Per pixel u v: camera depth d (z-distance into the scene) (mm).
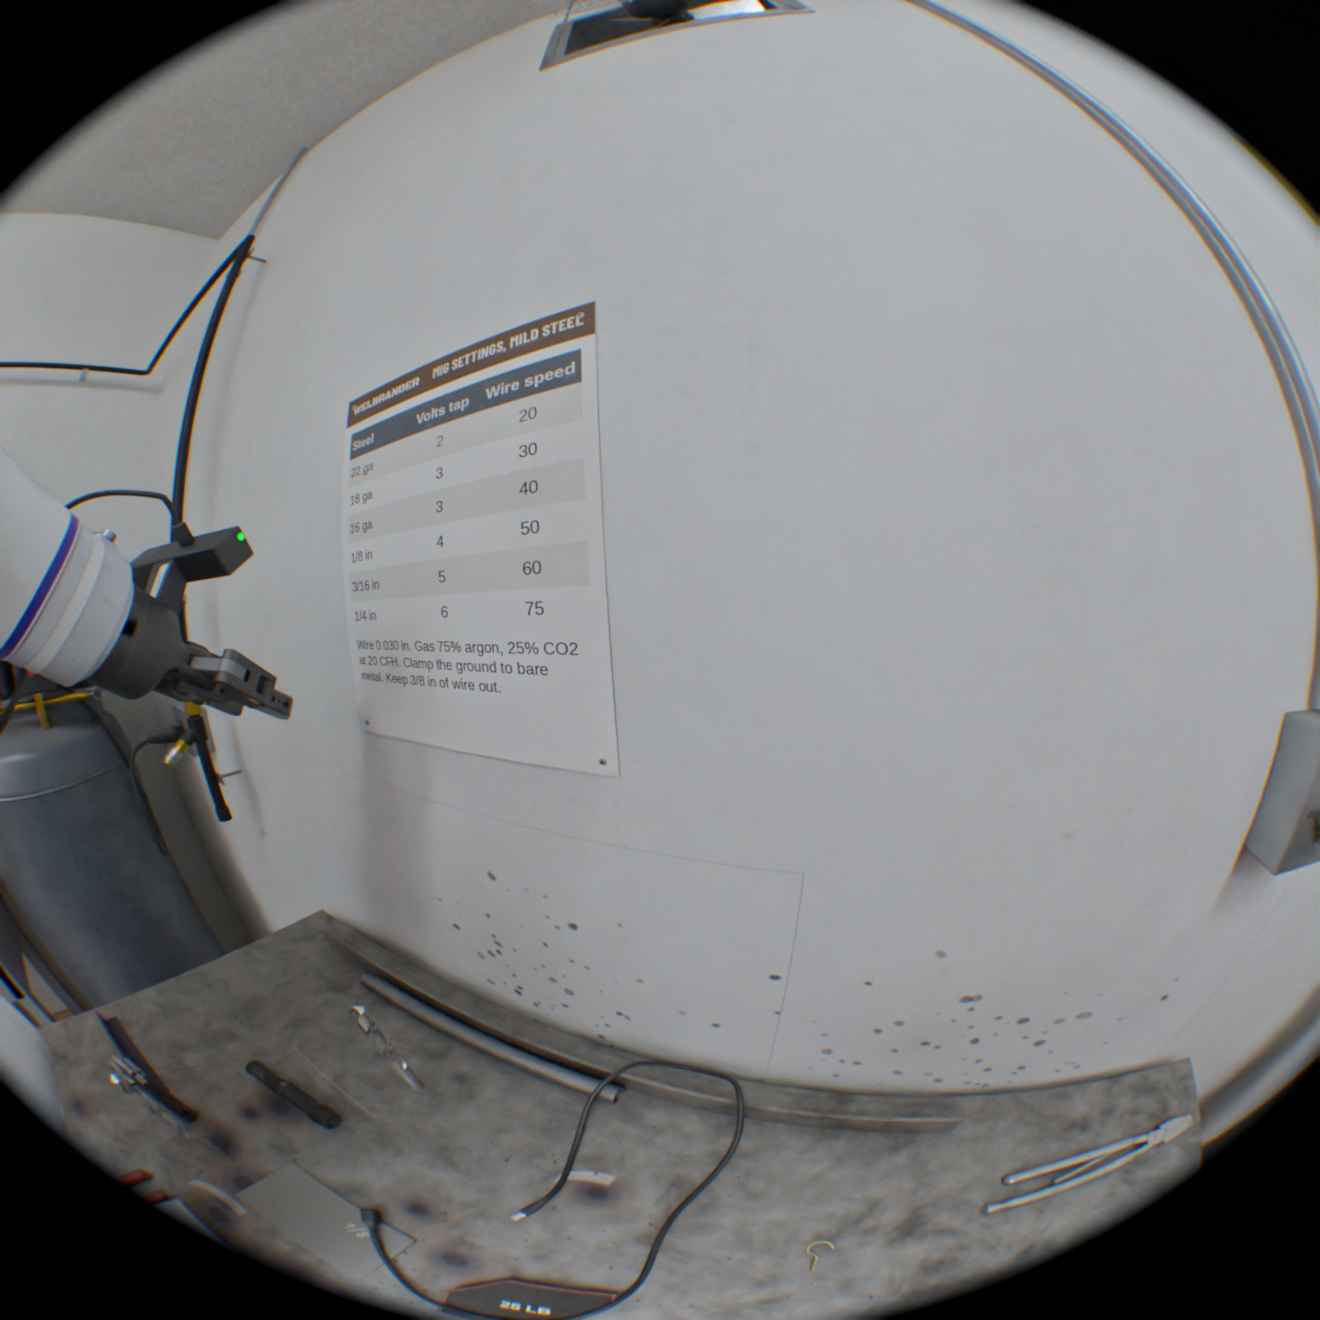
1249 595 156
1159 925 185
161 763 1011
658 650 322
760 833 310
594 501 323
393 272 393
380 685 444
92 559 148
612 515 322
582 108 267
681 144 246
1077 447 200
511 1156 210
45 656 125
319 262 465
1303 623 131
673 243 272
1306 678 131
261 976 408
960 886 256
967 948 254
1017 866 240
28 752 391
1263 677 153
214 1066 210
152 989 286
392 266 393
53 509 119
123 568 175
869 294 230
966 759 251
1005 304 196
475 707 392
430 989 461
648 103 241
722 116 222
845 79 160
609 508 323
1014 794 240
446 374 365
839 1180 160
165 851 640
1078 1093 161
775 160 223
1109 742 211
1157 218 103
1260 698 155
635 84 236
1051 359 193
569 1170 197
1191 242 96
